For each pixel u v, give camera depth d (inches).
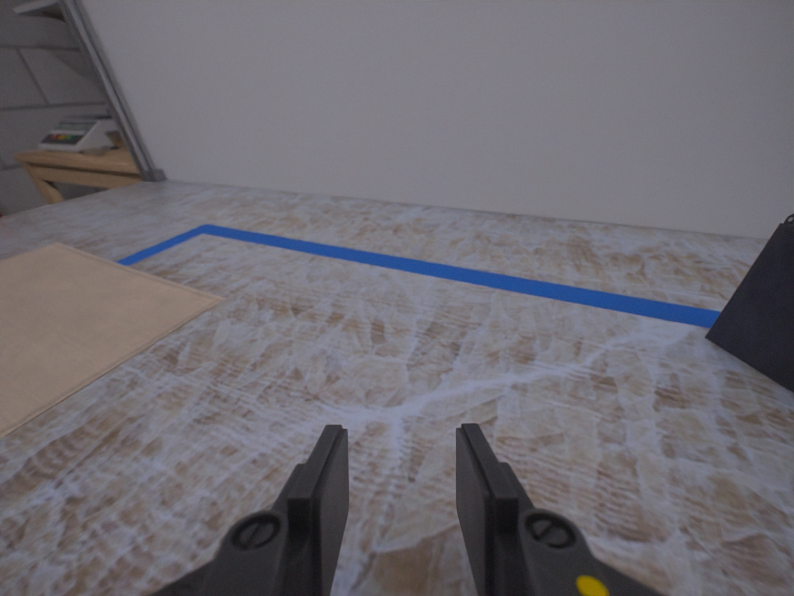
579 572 2.14
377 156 22.36
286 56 21.27
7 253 18.92
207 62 23.94
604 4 14.22
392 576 5.83
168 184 31.41
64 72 54.71
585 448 7.65
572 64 15.70
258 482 7.32
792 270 8.11
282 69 21.85
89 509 6.99
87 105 58.20
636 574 5.70
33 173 48.61
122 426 8.71
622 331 11.00
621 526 6.31
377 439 8.07
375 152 22.26
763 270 8.72
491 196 20.61
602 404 8.64
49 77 53.28
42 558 6.28
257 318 12.52
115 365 10.64
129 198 27.79
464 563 5.94
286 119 23.75
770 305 8.67
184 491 7.22
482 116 18.45
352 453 7.79
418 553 6.09
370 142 22.03
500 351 10.46
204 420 8.75
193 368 10.41
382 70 19.33
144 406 9.23
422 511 6.68
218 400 9.30
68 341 11.79
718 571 5.69
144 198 27.58
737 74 13.72
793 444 7.51
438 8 16.68
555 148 17.82
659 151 16.08
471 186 20.80
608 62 15.15
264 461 7.72
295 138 24.29
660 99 15.09
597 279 13.81
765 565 5.73
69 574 6.05
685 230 17.36
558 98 16.61
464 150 19.82
